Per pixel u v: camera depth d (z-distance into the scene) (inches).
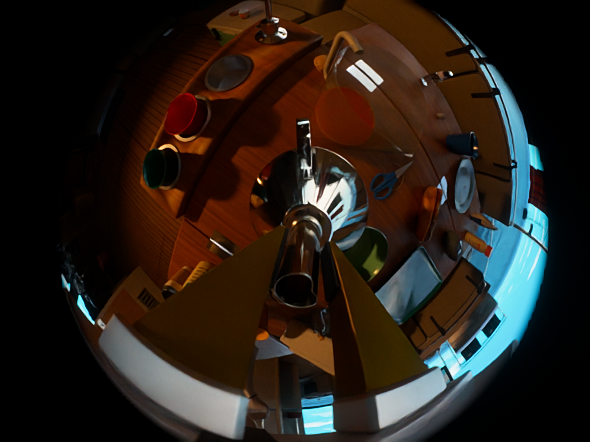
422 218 11.98
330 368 12.33
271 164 5.05
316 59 6.52
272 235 2.50
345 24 9.70
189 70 20.91
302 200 3.95
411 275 16.38
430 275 17.43
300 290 2.51
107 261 35.90
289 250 2.61
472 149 7.80
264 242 2.23
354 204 4.71
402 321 21.21
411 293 18.19
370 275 11.92
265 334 12.83
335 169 4.59
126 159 26.55
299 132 4.57
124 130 21.27
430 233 12.01
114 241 36.56
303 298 2.33
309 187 4.12
